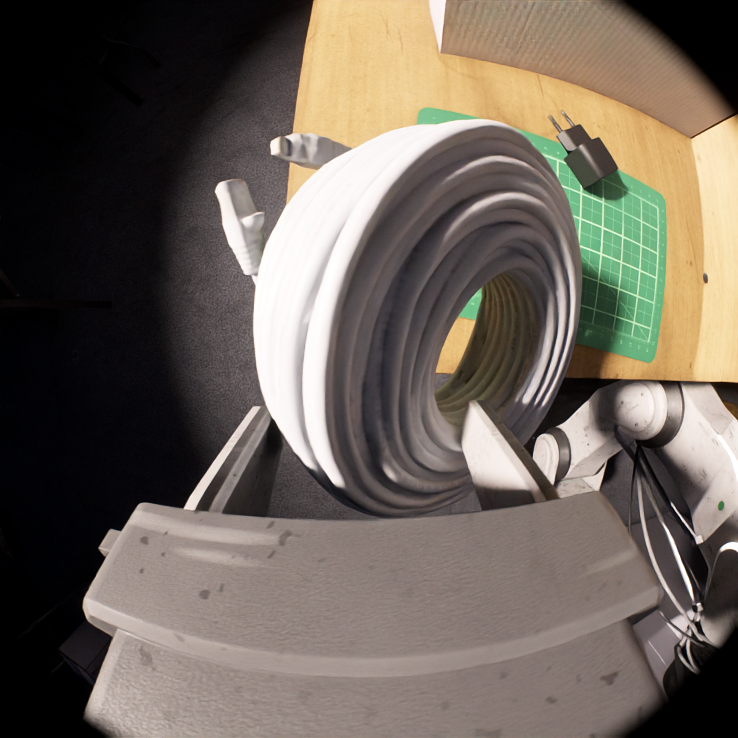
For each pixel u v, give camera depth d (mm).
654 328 207
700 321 202
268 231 909
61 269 973
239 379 992
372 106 197
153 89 818
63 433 1111
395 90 193
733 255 183
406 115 197
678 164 176
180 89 820
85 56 438
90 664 738
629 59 114
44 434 1130
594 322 211
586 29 105
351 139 203
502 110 189
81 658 737
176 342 986
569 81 173
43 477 1191
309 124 202
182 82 813
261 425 95
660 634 464
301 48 778
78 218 931
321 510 1051
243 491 73
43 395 1088
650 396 339
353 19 178
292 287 68
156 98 828
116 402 1047
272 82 812
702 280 195
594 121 181
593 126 183
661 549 772
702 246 189
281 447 111
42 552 1365
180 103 833
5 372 1103
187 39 764
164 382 1014
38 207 929
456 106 192
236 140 859
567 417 774
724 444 219
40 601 1621
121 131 857
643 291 203
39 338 1039
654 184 185
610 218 195
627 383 399
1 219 950
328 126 202
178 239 928
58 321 1014
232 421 1018
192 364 995
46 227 945
